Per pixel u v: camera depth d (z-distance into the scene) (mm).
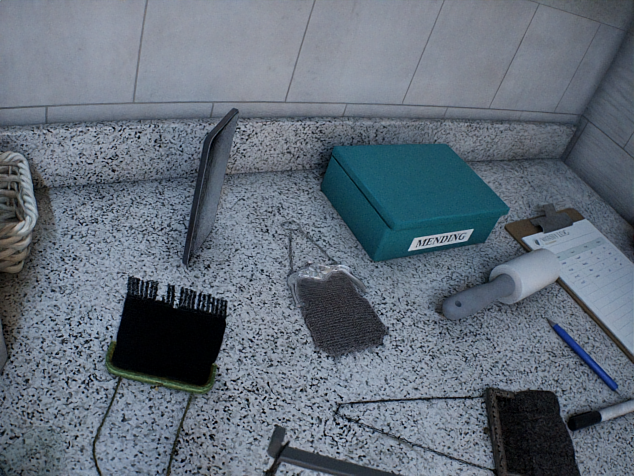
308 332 564
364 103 780
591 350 671
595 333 700
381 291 643
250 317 557
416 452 488
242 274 599
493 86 886
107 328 494
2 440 380
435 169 758
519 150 1022
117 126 602
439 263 717
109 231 588
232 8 587
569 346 664
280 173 767
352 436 484
